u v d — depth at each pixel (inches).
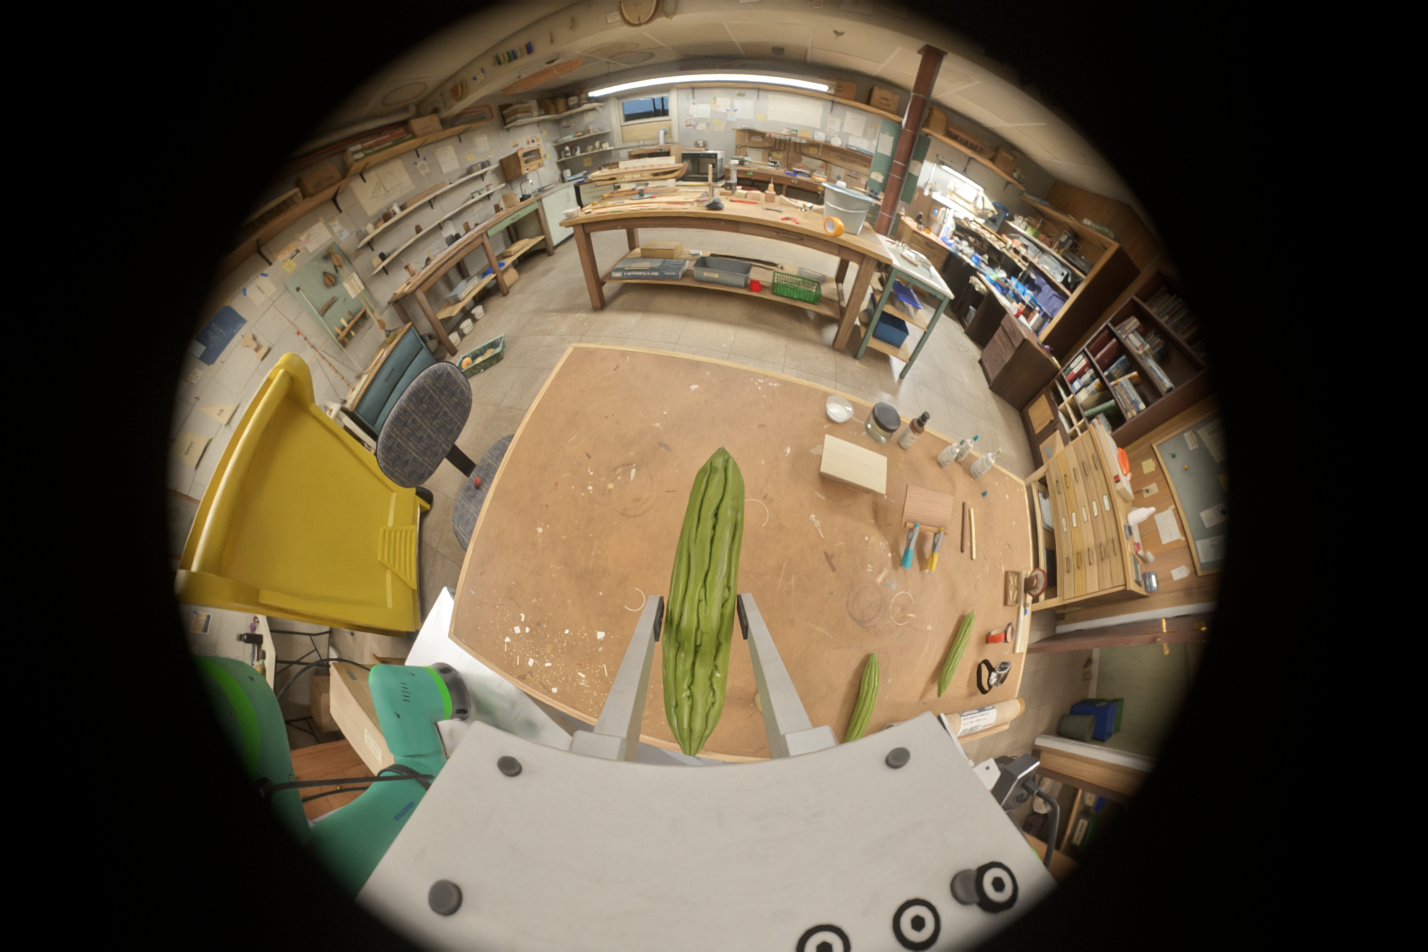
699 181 79.44
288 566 10.13
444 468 57.03
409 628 33.93
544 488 22.03
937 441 23.56
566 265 89.31
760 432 23.51
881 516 20.99
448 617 20.58
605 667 17.47
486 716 17.29
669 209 42.49
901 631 17.73
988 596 17.79
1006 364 55.08
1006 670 13.27
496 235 74.91
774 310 73.12
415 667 14.23
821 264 87.67
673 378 25.53
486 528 20.85
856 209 34.26
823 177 66.58
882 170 30.69
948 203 45.46
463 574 19.41
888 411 21.64
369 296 34.95
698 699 5.45
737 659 17.76
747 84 30.29
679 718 5.45
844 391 62.67
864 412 24.42
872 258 40.61
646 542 20.57
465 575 19.42
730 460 7.51
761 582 19.56
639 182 42.44
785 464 22.54
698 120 54.02
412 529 42.17
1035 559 45.64
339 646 35.05
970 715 12.22
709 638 5.79
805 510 21.26
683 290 76.71
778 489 21.84
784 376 25.66
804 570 19.76
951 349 73.63
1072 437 37.87
